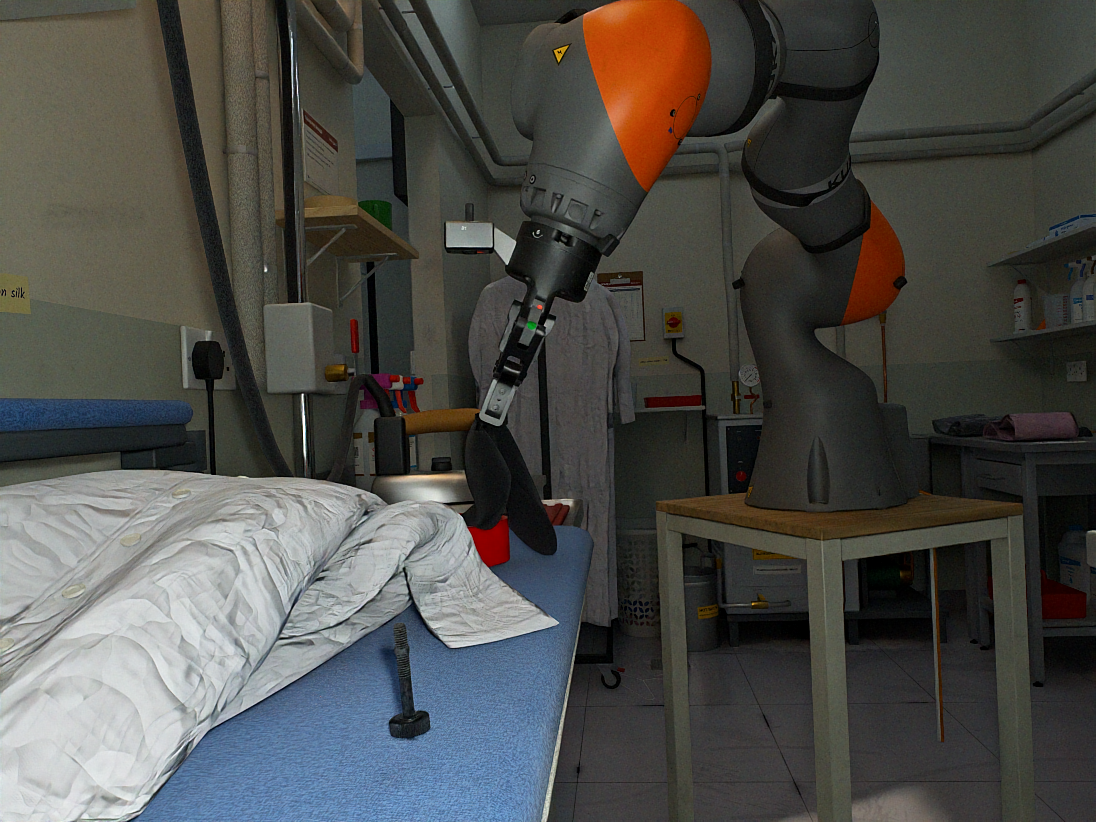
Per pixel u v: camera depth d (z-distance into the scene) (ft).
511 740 1.164
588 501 10.420
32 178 2.996
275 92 5.221
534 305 2.284
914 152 13.142
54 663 1.030
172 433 2.852
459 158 11.494
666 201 13.631
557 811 7.219
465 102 10.666
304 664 1.424
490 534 2.373
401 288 14.029
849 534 3.544
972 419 11.589
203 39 4.315
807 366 4.121
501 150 13.866
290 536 1.431
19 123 2.941
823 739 3.524
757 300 4.245
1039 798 7.087
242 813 0.978
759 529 3.895
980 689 9.724
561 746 8.600
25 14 2.537
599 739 8.739
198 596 1.213
